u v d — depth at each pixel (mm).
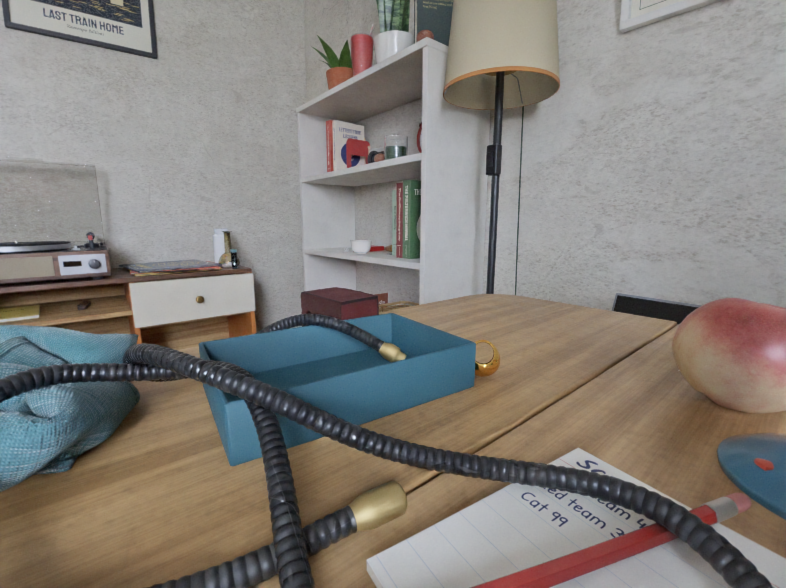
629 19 824
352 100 1395
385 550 135
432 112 998
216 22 1721
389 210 1586
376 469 188
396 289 1613
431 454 172
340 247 1759
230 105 1818
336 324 316
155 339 1745
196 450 203
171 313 1412
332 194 1703
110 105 1520
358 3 1606
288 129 2022
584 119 948
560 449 204
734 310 233
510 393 273
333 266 1763
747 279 739
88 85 1464
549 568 120
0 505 158
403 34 1171
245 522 153
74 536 144
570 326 454
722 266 768
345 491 172
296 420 167
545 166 1046
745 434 203
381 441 171
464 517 150
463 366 274
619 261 926
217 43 1738
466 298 627
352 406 224
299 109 1528
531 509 154
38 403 171
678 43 777
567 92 973
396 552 134
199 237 1819
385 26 1225
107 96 1509
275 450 152
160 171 1672
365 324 356
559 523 147
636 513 151
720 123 742
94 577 127
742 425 226
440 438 216
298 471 186
